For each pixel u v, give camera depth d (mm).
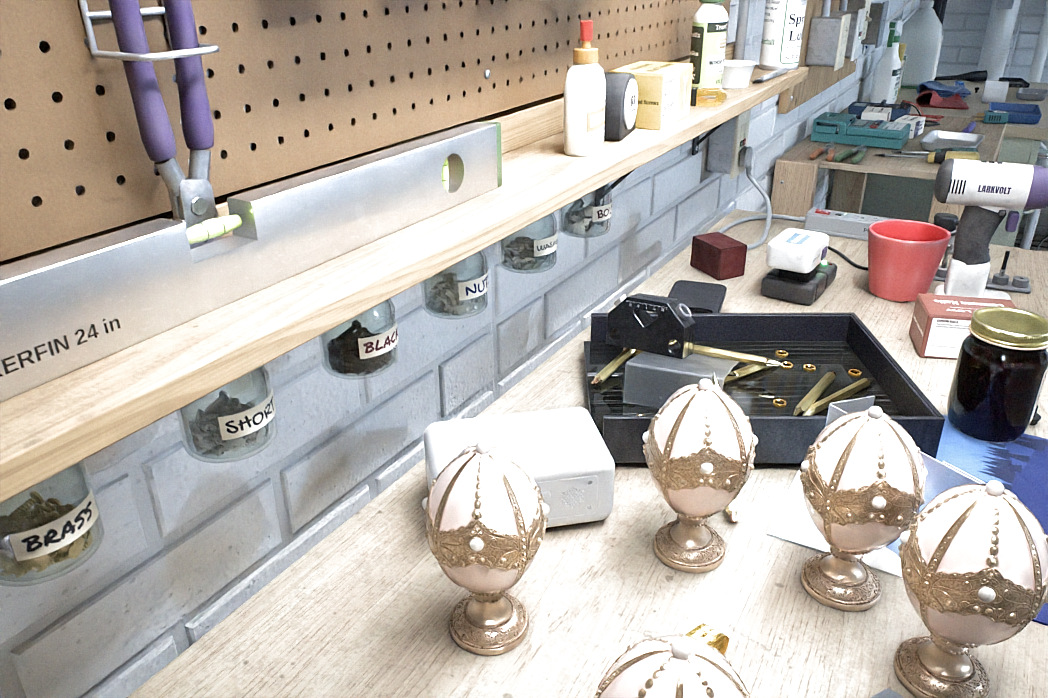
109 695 586
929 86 2747
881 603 642
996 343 799
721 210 1628
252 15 535
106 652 576
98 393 394
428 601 650
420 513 752
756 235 1460
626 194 1193
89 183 465
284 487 700
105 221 478
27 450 352
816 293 1178
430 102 719
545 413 768
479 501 538
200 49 455
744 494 772
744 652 599
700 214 1507
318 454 726
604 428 790
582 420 756
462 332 888
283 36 561
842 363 957
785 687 571
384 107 664
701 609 639
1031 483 778
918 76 2898
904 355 1028
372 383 770
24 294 385
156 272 444
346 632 622
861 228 1420
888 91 2565
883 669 584
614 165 807
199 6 501
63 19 433
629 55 1040
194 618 646
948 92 2717
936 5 3367
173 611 620
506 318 974
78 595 551
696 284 1220
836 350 988
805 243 1148
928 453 791
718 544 686
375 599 653
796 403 874
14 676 524
